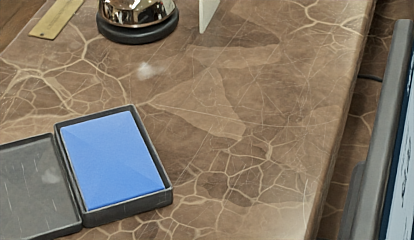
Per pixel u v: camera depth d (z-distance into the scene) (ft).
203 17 2.577
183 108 2.301
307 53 2.507
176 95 2.349
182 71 2.442
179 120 2.260
